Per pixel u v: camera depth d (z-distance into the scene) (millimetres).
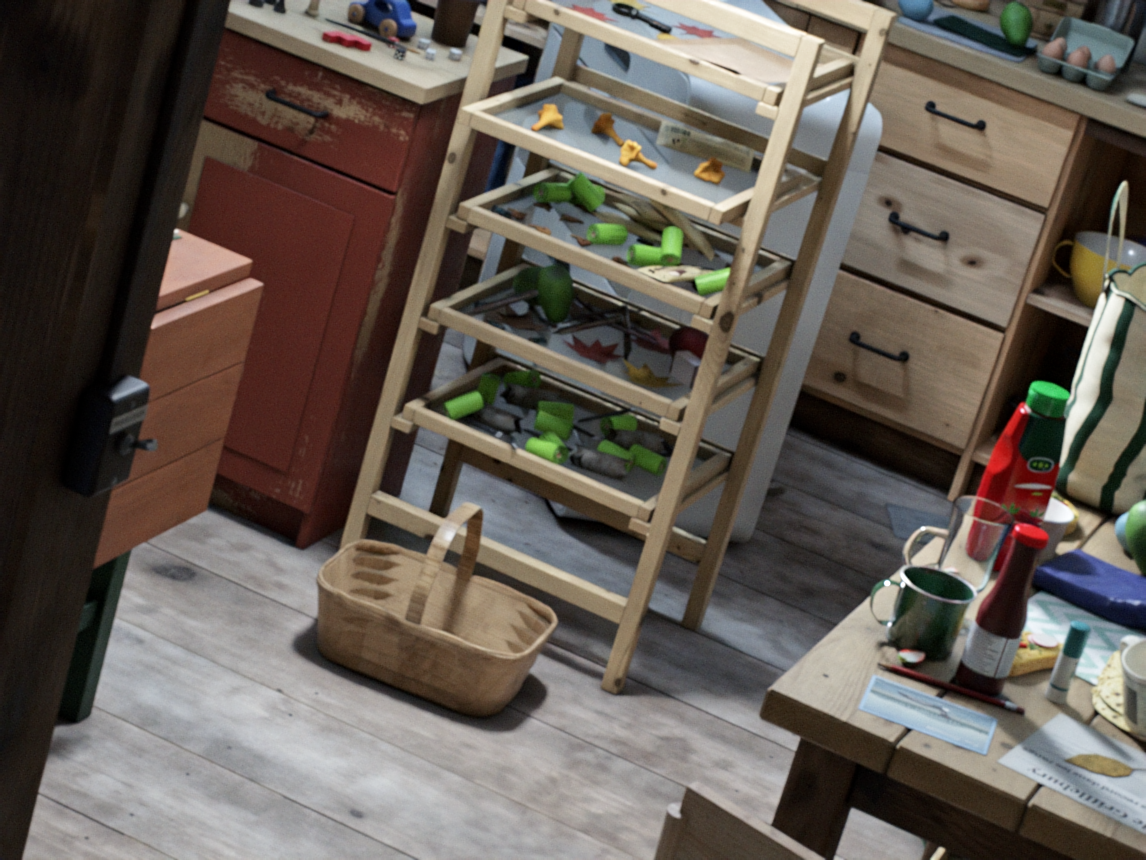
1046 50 6251
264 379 5344
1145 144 6208
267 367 5337
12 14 2346
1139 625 3930
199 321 4290
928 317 6441
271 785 4624
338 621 5005
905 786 3533
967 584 3713
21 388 2419
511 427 5299
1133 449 4268
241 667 4949
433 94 5131
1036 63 6323
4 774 2590
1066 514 4113
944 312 6426
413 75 5145
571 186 5319
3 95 2365
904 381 6492
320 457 5341
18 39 2349
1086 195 6549
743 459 5448
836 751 3467
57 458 2455
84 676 4605
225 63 5238
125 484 4276
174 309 4249
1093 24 6396
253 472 5398
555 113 5071
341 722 4870
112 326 2448
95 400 2443
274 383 5339
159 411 4284
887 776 3539
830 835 3564
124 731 4653
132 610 5028
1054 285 6484
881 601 3805
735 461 5455
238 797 4565
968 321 6412
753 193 4933
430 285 5196
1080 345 6936
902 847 5005
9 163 2377
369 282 5229
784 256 5359
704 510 5877
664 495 5110
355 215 5210
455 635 5196
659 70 5678
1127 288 4467
